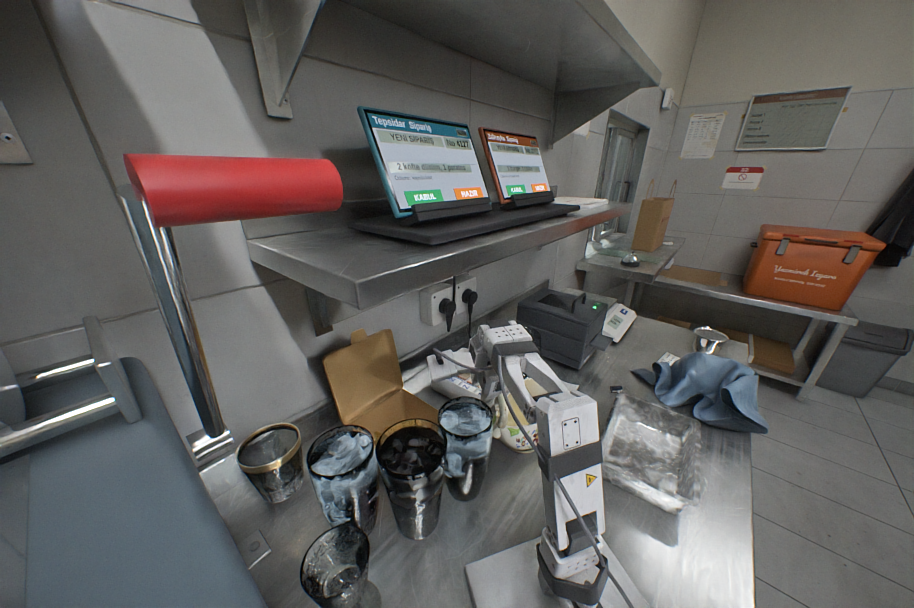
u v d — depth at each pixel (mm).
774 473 1539
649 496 464
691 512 460
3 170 275
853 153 1929
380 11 456
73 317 329
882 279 2015
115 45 303
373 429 568
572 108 917
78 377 264
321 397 596
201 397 231
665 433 595
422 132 452
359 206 529
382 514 452
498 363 348
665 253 1645
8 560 142
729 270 2486
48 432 193
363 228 444
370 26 481
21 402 218
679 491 486
